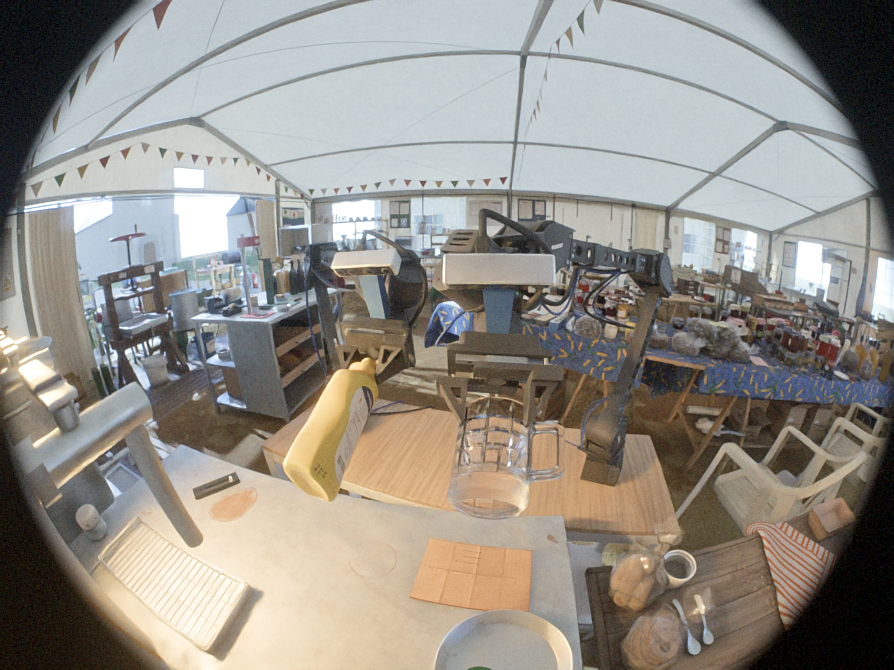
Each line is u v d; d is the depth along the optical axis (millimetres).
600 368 1658
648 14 1163
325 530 494
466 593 383
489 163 5753
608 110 3576
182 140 3326
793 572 253
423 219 7342
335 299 6315
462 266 257
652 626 246
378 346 435
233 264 6910
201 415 2126
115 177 2350
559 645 274
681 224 6460
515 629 317
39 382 64
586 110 3704
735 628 225
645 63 2361
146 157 2767
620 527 564
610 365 1623
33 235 1298
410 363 469
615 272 557
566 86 3280
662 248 6728
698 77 2185
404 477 764
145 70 1089
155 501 451
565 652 258
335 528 502
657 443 1875
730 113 2685
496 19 1827
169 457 597
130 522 354
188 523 131
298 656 252
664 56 1904
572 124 4124
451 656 280
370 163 5824
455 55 2884
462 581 405
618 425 638
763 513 705
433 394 2678
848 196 2627
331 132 4615
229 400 2185
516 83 3400
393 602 367
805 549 281
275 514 511
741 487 874
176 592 279
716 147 3591
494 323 319
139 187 2802
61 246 1754
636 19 1303
